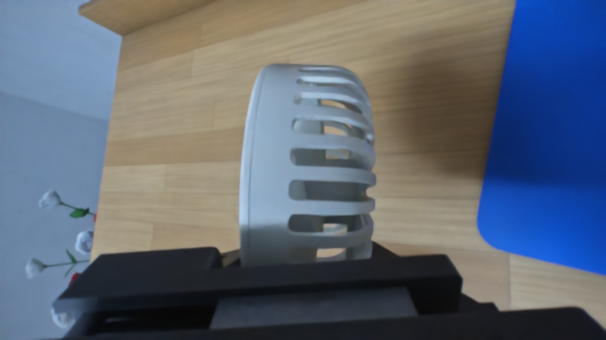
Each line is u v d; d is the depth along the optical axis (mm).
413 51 306
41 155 1011
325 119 91
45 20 551
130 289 68
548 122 243
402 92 305
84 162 1121
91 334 66
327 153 180
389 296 65
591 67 235
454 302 69
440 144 282
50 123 1034
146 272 73
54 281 1037
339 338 54
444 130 282
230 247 378
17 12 532
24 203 972
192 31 469
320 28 361
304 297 66
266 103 92
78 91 893
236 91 409
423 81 297
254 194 84
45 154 1021
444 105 285
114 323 73
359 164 121
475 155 267
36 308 994
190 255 78
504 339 51
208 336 56
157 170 462
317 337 54
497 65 269
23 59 709
